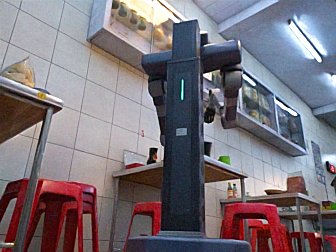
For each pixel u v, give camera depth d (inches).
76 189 51.37
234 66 61.27
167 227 44.76
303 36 182.40
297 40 188.50
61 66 92.01
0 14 82.32
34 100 46.09
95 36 100.67
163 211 45.87
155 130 115.26
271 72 222.20
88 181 88.63
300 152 202.25
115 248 87.11
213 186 133.66
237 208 62.81
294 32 180.17
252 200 123.17
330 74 219.49
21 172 75.72
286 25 176.67
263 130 169.31
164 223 45.12
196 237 40.86
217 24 177.46
